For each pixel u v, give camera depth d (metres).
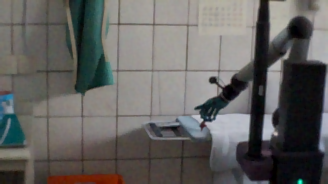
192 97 2.575
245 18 2.541
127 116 2.534
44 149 2.491
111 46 2.451
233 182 2.711
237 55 2.574
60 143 2.500
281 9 2.566
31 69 2.392
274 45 2.029
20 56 2.370
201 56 2.541
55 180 2.480
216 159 2.234
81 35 2.400
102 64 2.409
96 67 2.424
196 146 2.631
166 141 2.596
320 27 2.626
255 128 1.938
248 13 2.540
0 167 1.946
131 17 2.441
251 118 1.942
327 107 2.726
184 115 2.587
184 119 2.480
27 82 2.412
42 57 2.402
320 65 1.850
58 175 2.493
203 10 2.495
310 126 1.895
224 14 2.518
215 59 2.557
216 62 2.561
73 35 2.315
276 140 2.055
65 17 2.384
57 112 2.467
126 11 2.431
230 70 2.583
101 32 2.316
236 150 2.148
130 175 2.598
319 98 1.876
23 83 2.409
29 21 2.357
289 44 2.032
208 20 2.509
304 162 1.905
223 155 2.237
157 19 2.465
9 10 2.329
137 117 2.544
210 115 2.349
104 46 2.322
